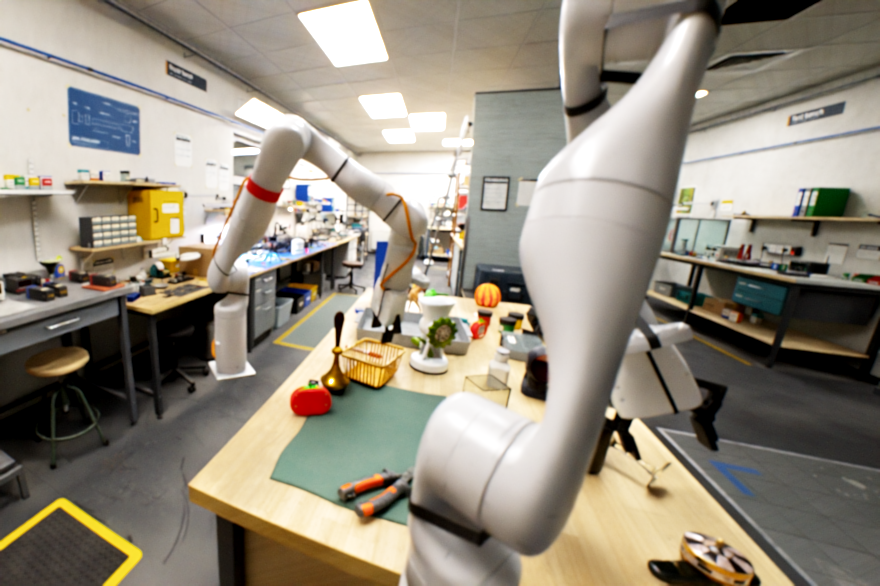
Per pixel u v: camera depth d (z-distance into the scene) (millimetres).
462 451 234
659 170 197
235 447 697
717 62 2605
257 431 751
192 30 2800
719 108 3711
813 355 2694
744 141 3628
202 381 2667
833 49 2169
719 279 3902
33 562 1176
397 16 2486
